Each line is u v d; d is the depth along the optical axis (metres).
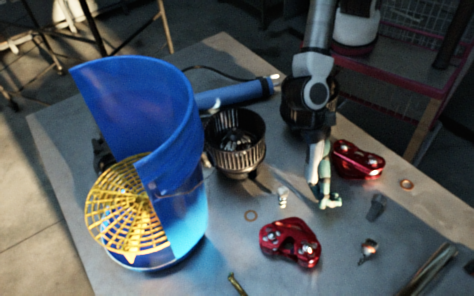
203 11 3.334
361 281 0.697
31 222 1.894
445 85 1.059
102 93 0.686
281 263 0.736
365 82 1.630
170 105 0.692
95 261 0.776
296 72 0.724
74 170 0.963
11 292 1.640
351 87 1.615
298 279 0.710
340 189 0.845
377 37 1.196
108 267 0.764
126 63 0.648
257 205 0.836
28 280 1.673
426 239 0.743
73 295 1.605
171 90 0.654
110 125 0.742
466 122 1.897
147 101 0.712
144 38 3.094
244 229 0.796
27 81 2.804
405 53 1.182
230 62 1.241
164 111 0.718
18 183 2.089
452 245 0.694
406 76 1.102
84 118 1.107
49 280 1.664
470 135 1.988
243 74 1.187
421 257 0.718
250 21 3.129
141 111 0.735
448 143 2.004
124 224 0.700
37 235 1.836
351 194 0.833
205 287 0.716
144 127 0.769
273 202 0.838
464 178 1.839
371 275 0.703
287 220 0.763
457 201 0.796
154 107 0.720
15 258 1.757
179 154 0.519
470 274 0.678
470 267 0.674
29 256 1.758
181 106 0.662
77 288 1.625
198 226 0.718
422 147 1.808
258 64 1.218
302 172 0.890
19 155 2.247
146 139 0.796
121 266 0.763
